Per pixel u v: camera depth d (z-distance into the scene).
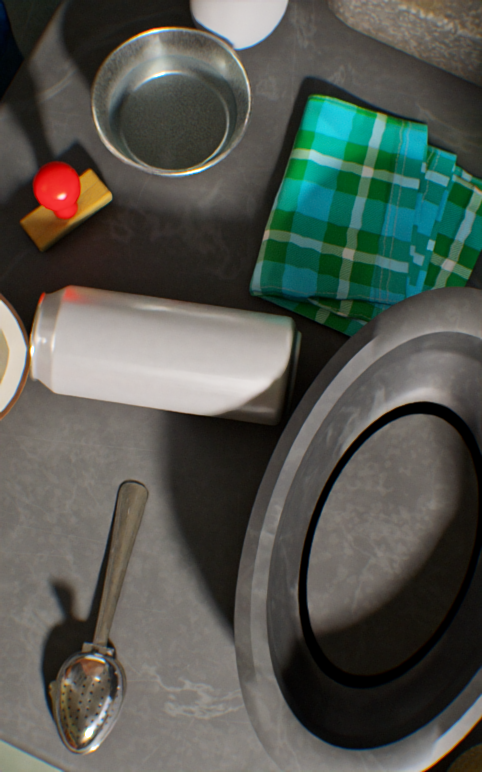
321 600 0.753
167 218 0.822
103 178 0.827
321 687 0.738
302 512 0.754
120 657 0.772
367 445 0.770
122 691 0.755
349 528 0.761
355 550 0.759
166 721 0.765
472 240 0.816
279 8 0.806
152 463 0.794
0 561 0.782
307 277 0.801
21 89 0.838
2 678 0.769
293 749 0.679
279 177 0.828
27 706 0.766
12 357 0.749
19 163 0.829
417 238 0.814
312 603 0.753
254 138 0.833
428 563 0.758
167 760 0.761
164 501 0.789
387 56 0.844
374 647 0.748
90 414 0.799
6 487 0.790
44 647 0.773
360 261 0.809
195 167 0.784
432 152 0.827
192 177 0.827
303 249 0.806
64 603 0.778
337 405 0.729
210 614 0.777
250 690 0.688
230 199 0.825
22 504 0.788
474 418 0.769
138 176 0.827
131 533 0.782
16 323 0.752
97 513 0.788
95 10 0.849
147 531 0.786
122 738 0.763
